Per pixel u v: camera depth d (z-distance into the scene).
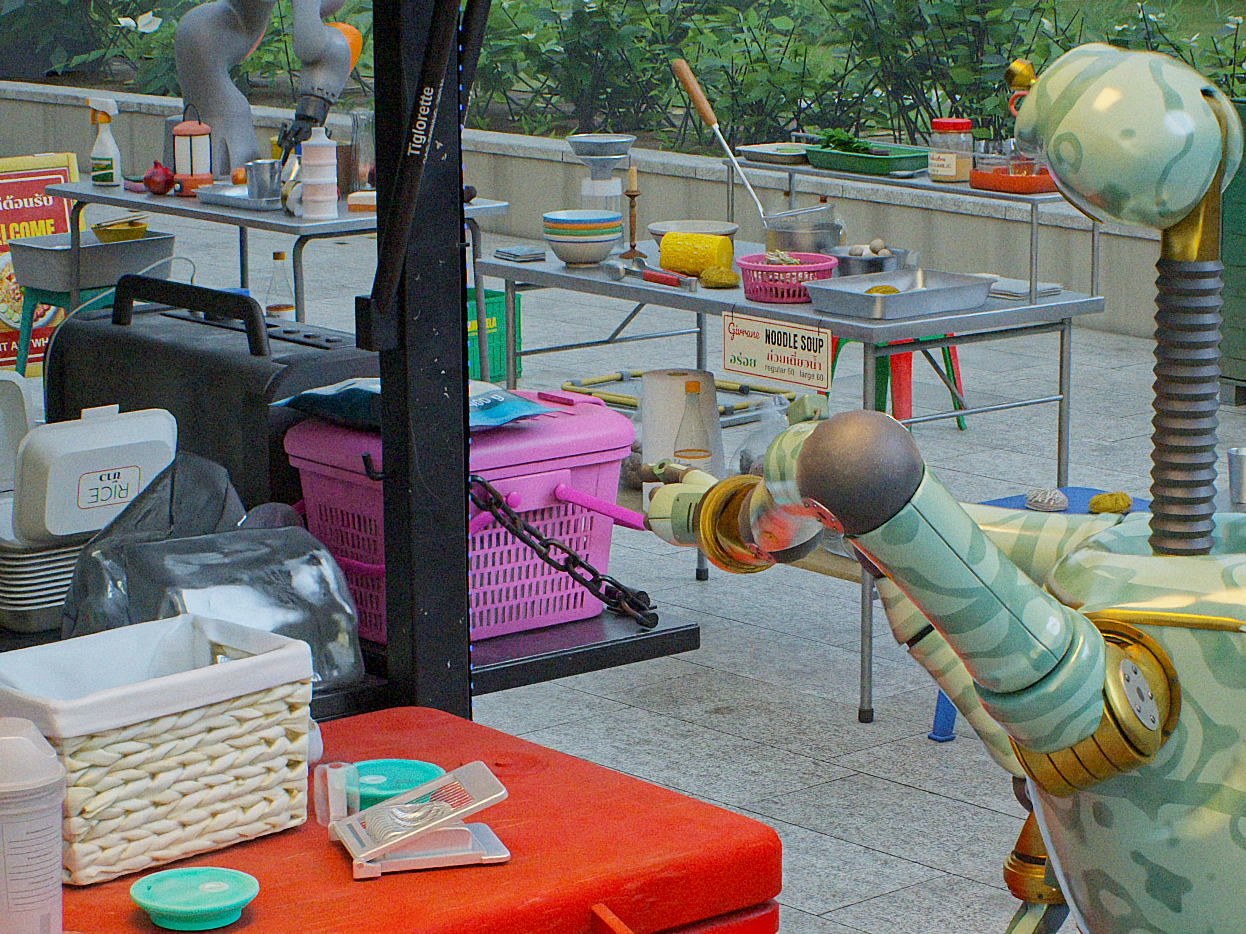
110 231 8.550
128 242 8.499
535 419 3.113
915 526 1.879
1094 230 6.177
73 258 8.220
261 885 2.340
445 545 2.893
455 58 2.790
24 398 3.353
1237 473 5.508
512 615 3.117
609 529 3.168
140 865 2.351
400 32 2.750
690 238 6.437
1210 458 2.113
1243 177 9.121
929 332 5.934
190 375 3.263
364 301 2.804
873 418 1.872
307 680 2.430
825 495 1.865
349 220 7.408
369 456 2.848
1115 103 2.015
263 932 2.242
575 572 3.064
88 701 2.288
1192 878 2.065
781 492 1.930
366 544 3.060
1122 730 1.963
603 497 3.145
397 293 2.818
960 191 6.189
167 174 7.923
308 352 3.222
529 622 3.133
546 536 3.115
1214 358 2.095
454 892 2.325
